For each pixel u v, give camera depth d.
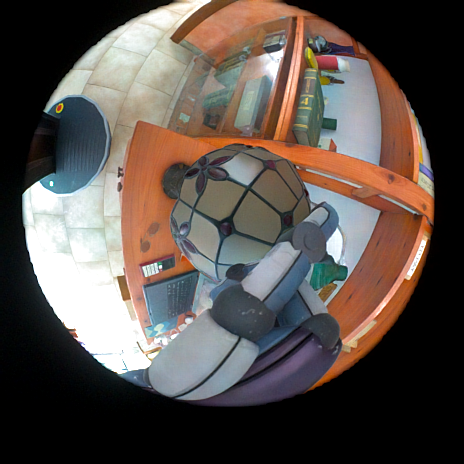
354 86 0.293
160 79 0.636
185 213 0.119
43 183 0.221
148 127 0.222
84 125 0.325
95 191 0.624
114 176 0.702
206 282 0.464
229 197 0.100
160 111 0.761
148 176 0.263
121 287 0.789
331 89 0.379
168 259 0.361
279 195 0.103
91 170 0.433
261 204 0.098
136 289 0.313
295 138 0.310
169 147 0.274
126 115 0.607
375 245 0.242
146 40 0.372
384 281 0.124
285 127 0.267
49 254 0.343
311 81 0.232
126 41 0.280
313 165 0.227
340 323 0.186
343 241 0.283
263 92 0.368
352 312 0.173
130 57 0.396
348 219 0.380
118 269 0.875
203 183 0.112
